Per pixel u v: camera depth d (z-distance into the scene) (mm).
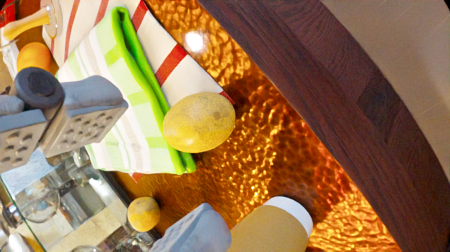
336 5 184
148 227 370
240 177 240
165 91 247
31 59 364
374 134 209
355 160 180
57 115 57
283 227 183
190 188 306
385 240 171
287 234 180
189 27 193
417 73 169
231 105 191
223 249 66
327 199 189
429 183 691
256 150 211
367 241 183
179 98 238
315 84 197
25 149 51
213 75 202
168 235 68
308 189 197
